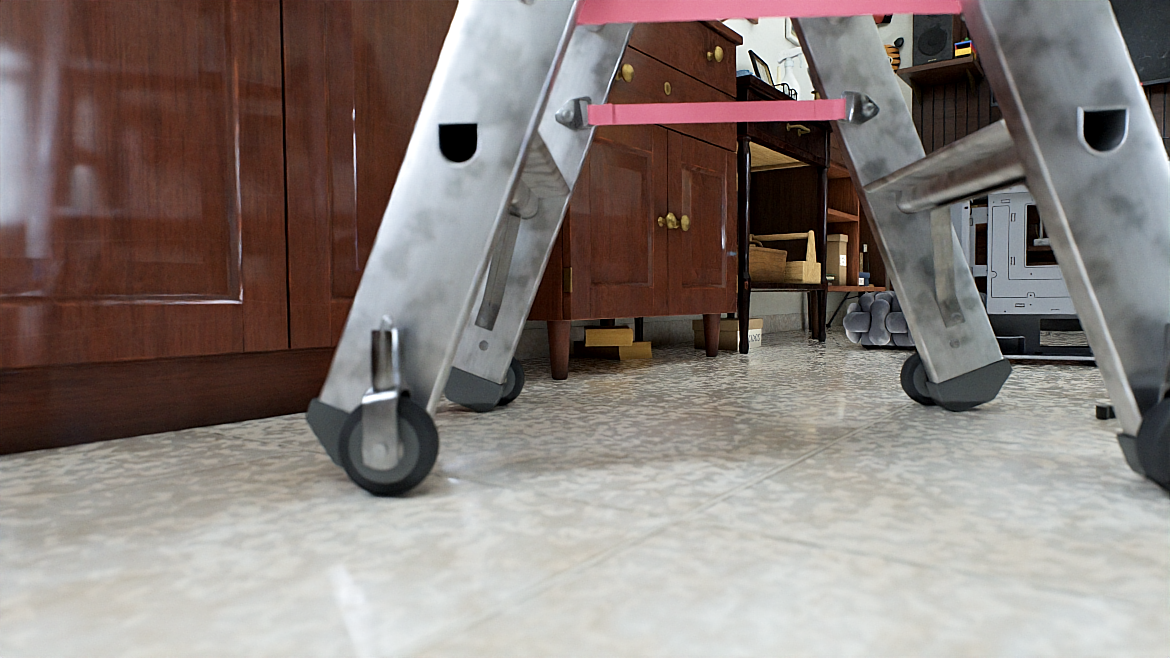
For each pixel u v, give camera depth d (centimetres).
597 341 173.9
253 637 33.6
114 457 73.0
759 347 224.3
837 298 387.8
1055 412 95.7
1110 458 68.7
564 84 98.3
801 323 343.8
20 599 38.2
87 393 80.1
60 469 68.0
